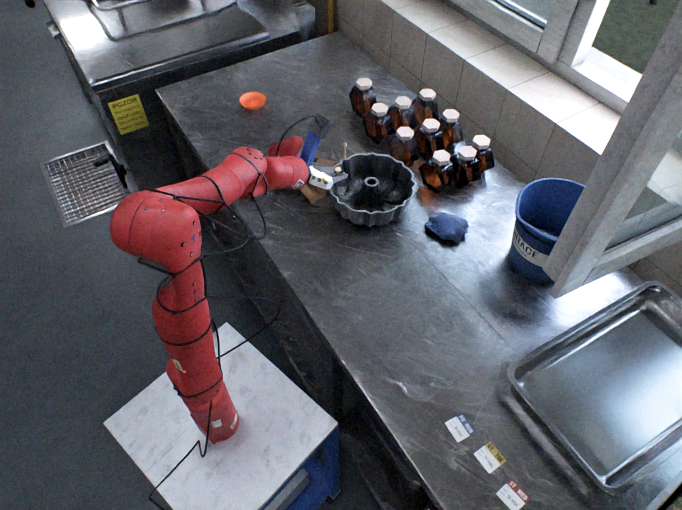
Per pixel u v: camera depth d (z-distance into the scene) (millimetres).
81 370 2149
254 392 1312
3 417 2023
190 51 2018
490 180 1642
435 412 1165
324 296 1362
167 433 1246
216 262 2508
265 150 1732
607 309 1261
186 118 1841
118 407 2049
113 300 2368
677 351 1257
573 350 1257
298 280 1395
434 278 1399
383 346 1269
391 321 1314
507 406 1174
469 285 1385
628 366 1232
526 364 1185
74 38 2078
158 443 1231
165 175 2327
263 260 1858
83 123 3190
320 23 2547
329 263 1431
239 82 1983
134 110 2033
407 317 1322
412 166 1683
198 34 2099
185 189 807
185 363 906
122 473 1892
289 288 1397
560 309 1338
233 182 888
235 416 1220
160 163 2269
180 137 2068
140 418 1269
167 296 784
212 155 1716
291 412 1279
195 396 988
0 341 2234
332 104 1895
